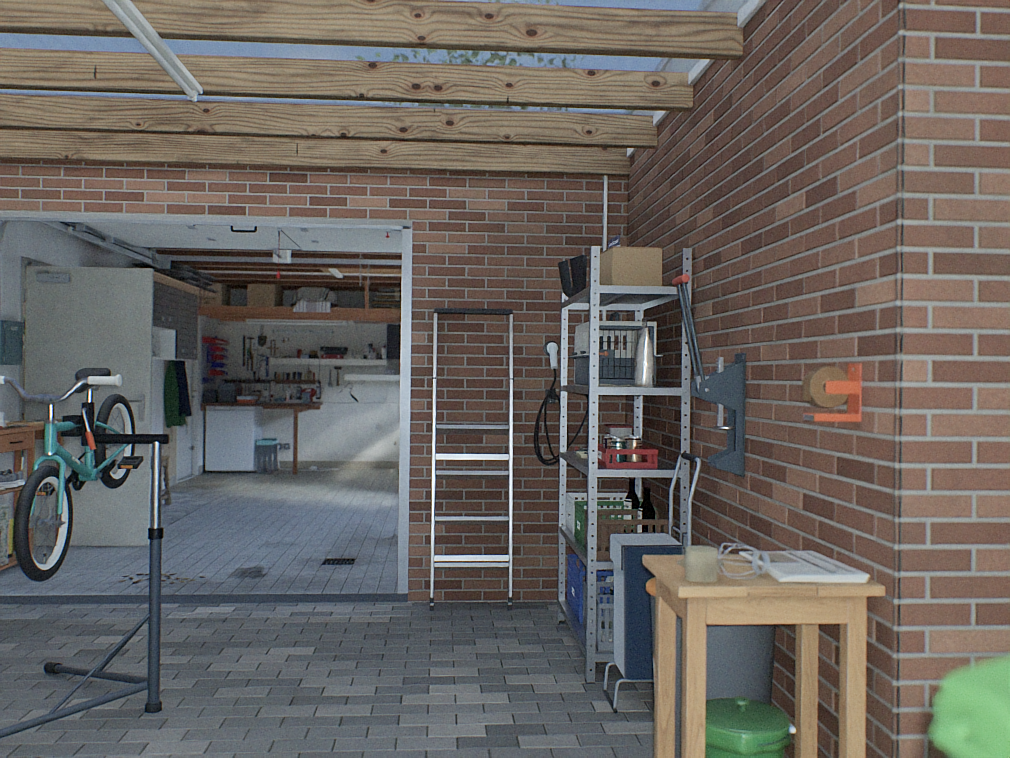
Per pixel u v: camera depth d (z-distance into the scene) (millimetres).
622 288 3679
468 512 4979
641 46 3108
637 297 4195
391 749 2994
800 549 2590
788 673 2674
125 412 3810
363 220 4989
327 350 11769
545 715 3308
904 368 2051
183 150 4817
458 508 4971
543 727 3198
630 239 4965
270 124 4240
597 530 3690
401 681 3659
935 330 2061
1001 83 2070
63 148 4773
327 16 3032
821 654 2446
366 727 3177
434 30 3058
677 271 3969
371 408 12002
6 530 5499
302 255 8575
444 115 4298
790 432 2668
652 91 3741
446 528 4966
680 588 2036
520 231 5004
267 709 3336
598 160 4978
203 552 6252
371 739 3073
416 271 4961
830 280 2408
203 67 3610
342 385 11976
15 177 4812
